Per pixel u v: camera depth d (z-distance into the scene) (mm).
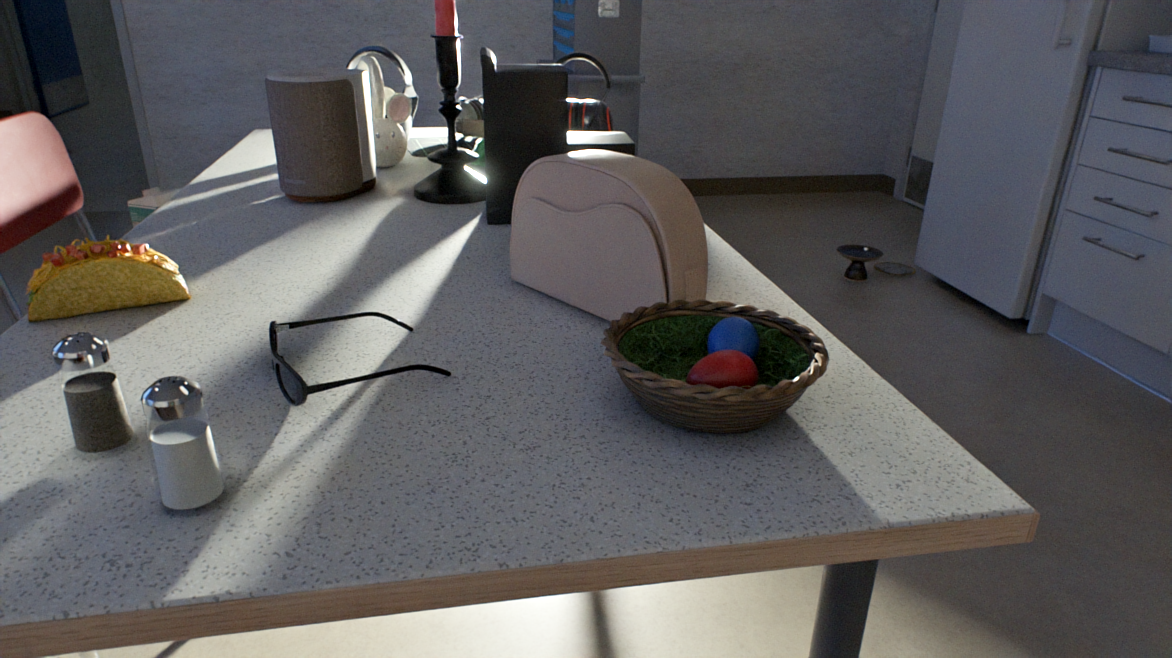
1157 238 2191
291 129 1169
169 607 431
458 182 1240
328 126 1179
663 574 485
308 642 1369
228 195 1253
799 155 4434
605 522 502
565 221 799
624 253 746
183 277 903
